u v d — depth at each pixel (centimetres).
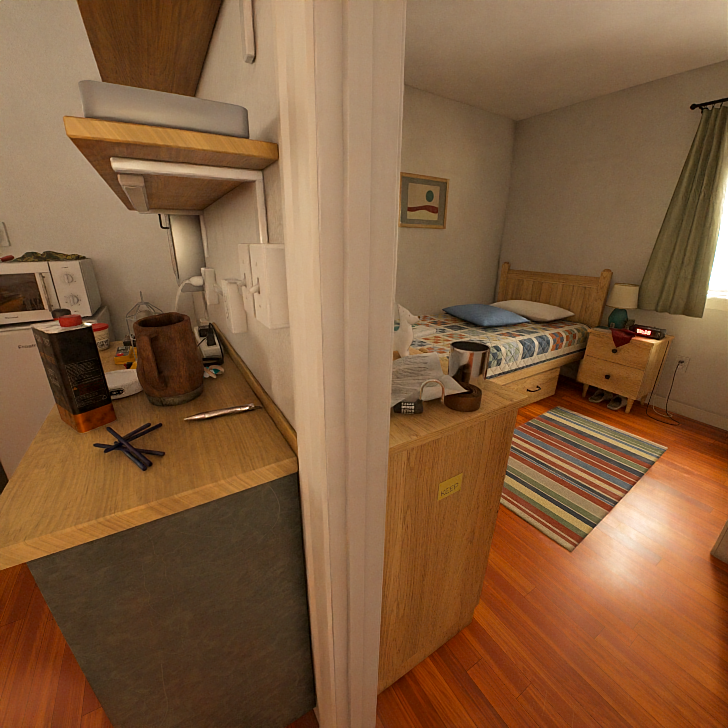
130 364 85.7
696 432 218.5
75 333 55.0
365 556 55.6
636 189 243.0
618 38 178.1
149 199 78.7
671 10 152.5
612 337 238.6
